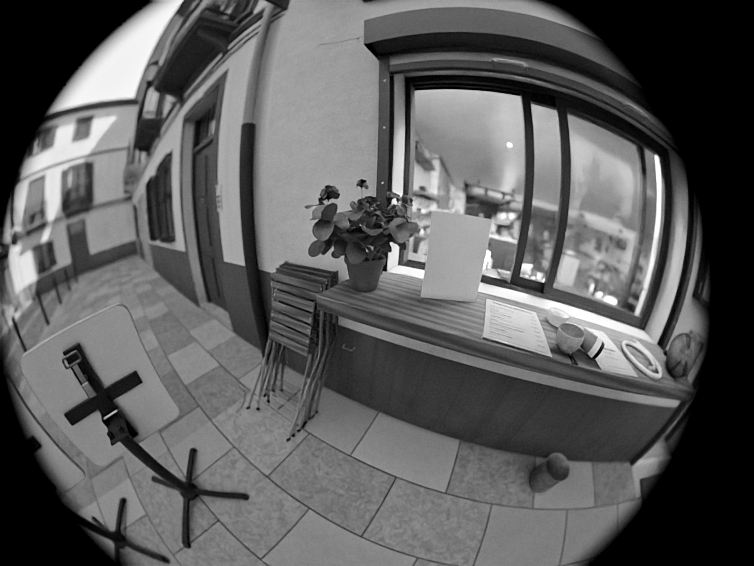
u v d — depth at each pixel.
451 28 0.288
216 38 0.700
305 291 1.109
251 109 0.954
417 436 1.159
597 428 0.532
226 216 1.540
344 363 1.358
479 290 0.814
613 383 0.265
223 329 2.210
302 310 1.182
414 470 0.935
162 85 1.071
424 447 1.077
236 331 2.112
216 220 1.637
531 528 0.382
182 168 1.845
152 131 2.011
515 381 0.806
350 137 0.834
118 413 0.392
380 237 0.597
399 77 0.645
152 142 2.492
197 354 1.751
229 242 1.626
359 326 1.193
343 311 0.681
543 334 0.479
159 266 3.920
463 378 0.956
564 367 0.364
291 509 0.698
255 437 1.090
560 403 0.680
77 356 0.282
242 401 1.346
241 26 0.672
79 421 0.234
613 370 0.275
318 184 1.012
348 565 0.430
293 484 0.840
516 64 0.308
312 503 0.748
